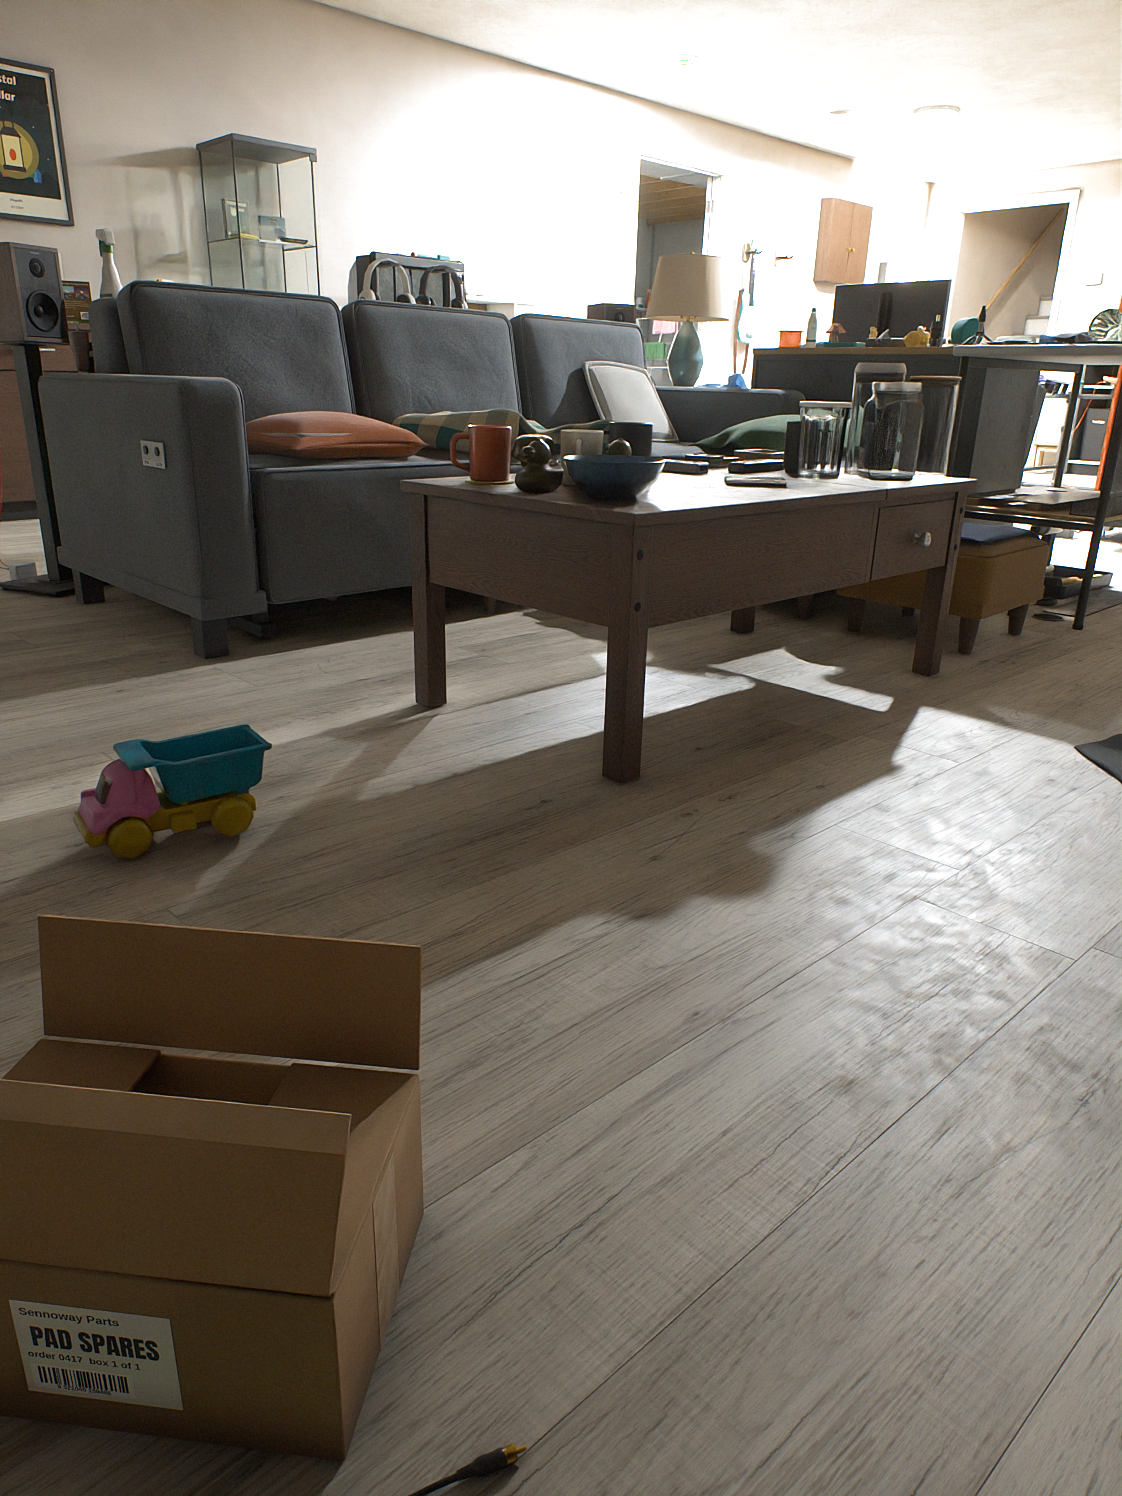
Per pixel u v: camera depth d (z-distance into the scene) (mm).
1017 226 9751
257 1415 613
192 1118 593
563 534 1637
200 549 2214
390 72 5389
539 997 1087
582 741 1863
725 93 6436
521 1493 603
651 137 6729
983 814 1585
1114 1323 723
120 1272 580
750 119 7050
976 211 8945
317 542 2394
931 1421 651
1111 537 4679
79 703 2006
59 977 776
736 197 7430
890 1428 646
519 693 2139
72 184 4527
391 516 2517
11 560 3469
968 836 1506
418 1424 641
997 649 2601
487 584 1806
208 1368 603
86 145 4524
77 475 2614
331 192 5344
